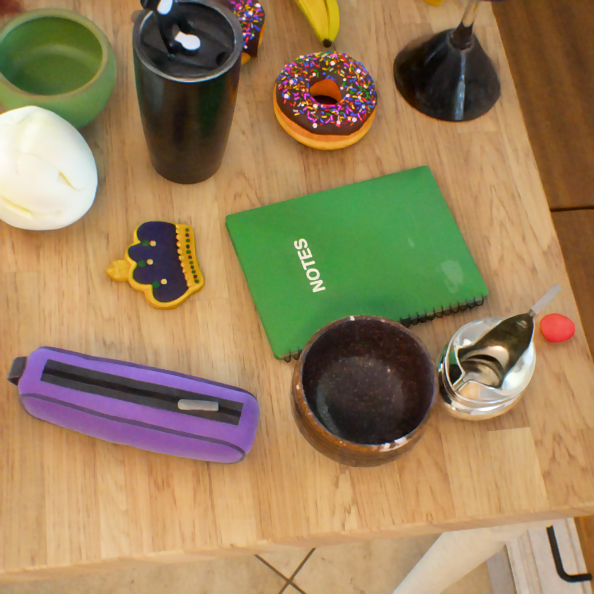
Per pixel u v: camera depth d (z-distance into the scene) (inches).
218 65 36.22
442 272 37.44
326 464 34.16
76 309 35.67
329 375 34.57
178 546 32.41
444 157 40.34
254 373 35.34
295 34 42.29
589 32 60.12
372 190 38.70
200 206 38.09
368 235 37.79
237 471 33.71
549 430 35.62
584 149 56.21
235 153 39.32
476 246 38.66
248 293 36.69
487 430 35.36
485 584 63.13
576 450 35.39
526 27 59.74
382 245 37.67
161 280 36.16
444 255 37.77
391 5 43.59
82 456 33.36
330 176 39.34
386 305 36.57
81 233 37.02
